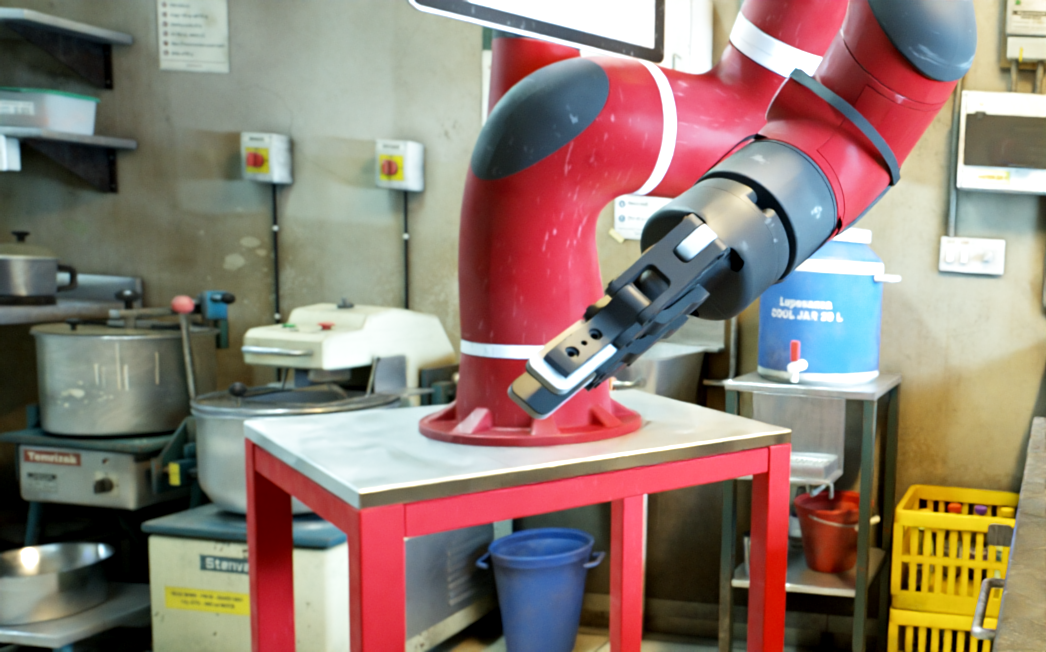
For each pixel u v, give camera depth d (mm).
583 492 808
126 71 2466
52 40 2335
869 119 578
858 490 2422
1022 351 2347
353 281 2476
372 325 2058
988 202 2314
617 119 820
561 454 815
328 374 1973
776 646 1011
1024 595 514
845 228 635
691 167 892
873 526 2429
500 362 856
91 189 2510
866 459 2042
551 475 781
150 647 2246
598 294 919
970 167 2216
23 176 2522
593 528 2495
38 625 1950
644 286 455
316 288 2487
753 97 924
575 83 802
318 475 727
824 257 2023
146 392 2111
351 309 2089
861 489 2050
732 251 494
